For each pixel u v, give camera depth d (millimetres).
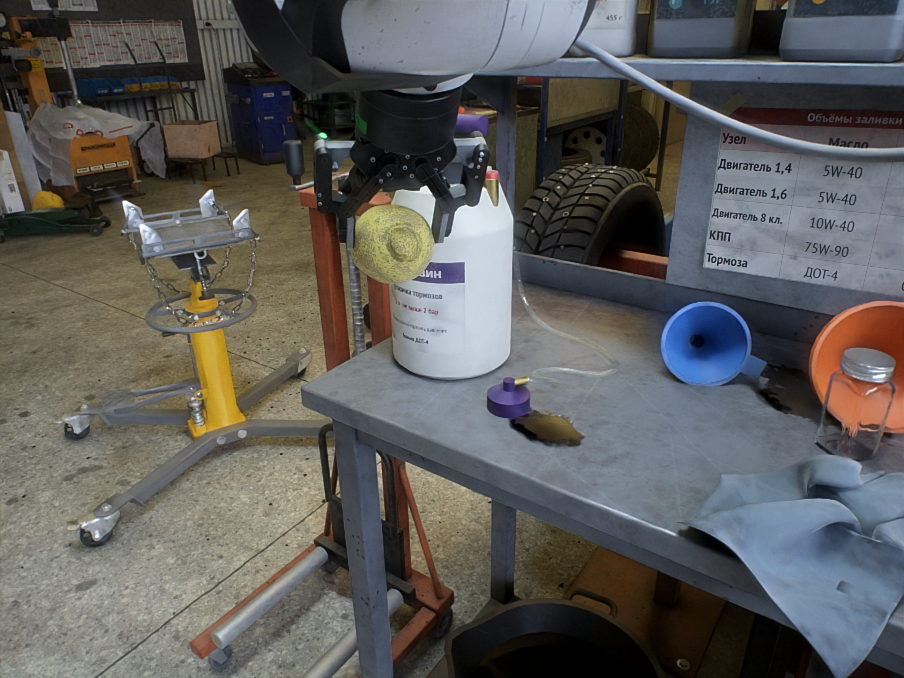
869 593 507
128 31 6807
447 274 768
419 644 1536
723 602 1618
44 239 4630
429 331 804
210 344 2102
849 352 647
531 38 317
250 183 6206
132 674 1477
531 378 837
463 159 530
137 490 1914
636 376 836
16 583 1728
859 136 787
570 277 1093
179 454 2073
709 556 562
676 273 980
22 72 5564
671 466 666
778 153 843
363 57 292
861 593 507
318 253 1298
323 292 1332
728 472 655
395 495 1400
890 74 604
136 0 6804
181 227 2069
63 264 4119
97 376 2765
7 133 5141
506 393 758
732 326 818
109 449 2278
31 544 1860
